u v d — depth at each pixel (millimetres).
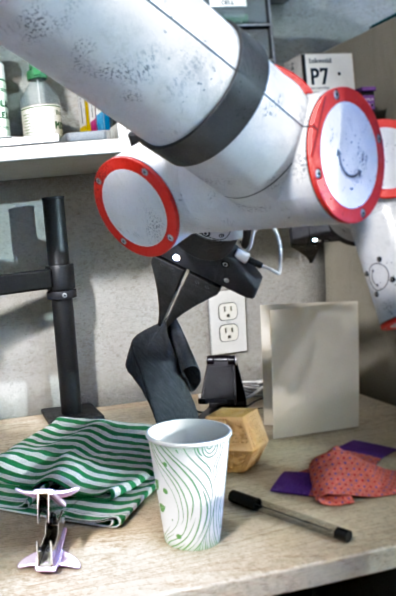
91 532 646
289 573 530
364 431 839
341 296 1089
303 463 758
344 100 348
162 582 536
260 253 1135
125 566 571
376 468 684
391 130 559
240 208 393
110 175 462
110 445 884
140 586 534
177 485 572
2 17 276
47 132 982
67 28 278
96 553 601
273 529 604
